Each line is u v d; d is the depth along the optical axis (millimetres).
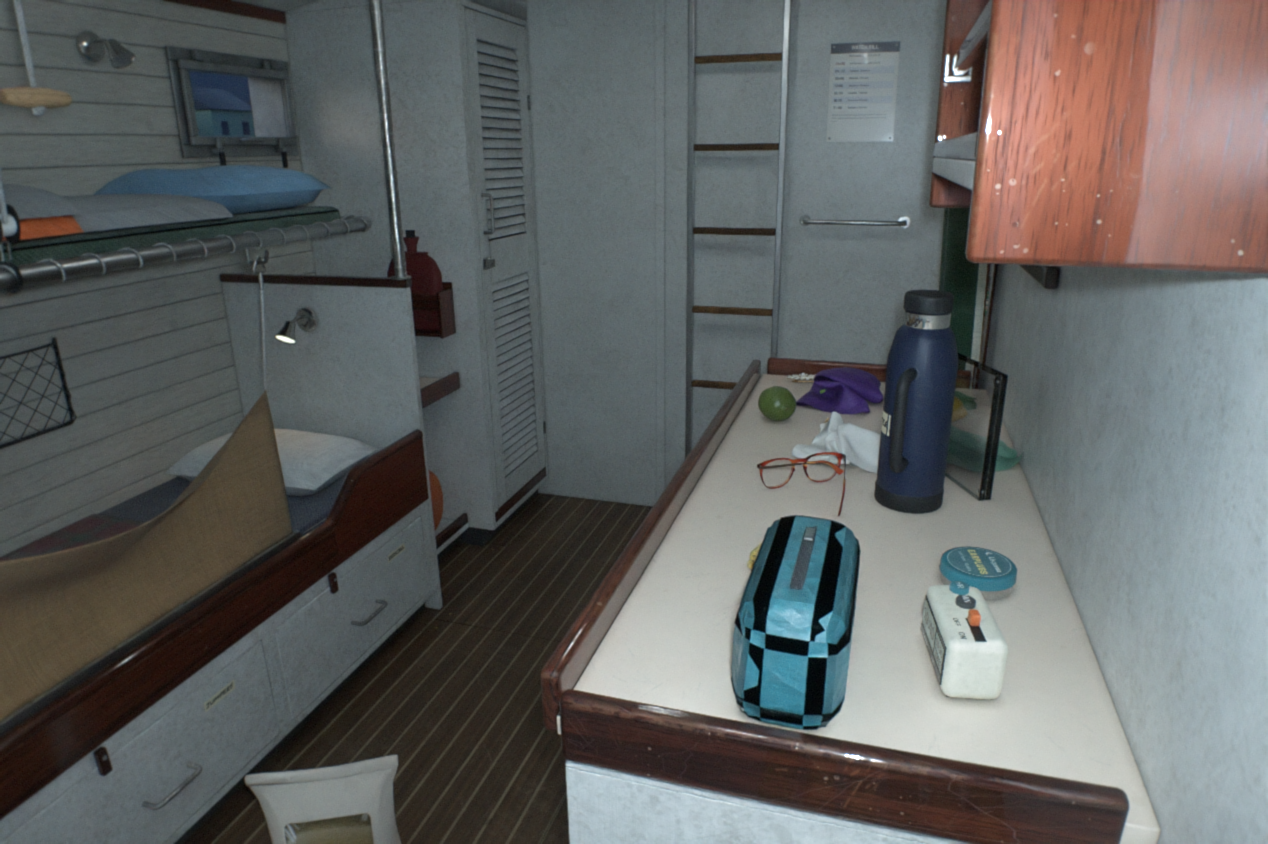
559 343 3078
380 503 2110
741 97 2606
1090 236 455
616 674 732
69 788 1302
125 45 1956
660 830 688
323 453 2108
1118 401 748
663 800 677
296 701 1849
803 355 2809
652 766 638
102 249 1377
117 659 1387
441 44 2345
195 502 1607
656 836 692
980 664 668
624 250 2886
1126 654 660
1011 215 464
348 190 2589
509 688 2096
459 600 2518
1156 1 410
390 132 2025
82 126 1870
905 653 755
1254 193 423
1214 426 528
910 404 1007
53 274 1230
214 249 1538
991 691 674
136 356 2077
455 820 1671
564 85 2766
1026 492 1108
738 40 2554
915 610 826
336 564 1950
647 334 2959
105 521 1906
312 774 1416
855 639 779
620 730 636
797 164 2618
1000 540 972
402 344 2207
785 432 1361
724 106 2630
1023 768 608
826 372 1513
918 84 2438
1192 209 435
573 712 645
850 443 1207
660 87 2668
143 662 1424
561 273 2986
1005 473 1174
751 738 602
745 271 2779
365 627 2095
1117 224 449
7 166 1710
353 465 2192
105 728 1355
